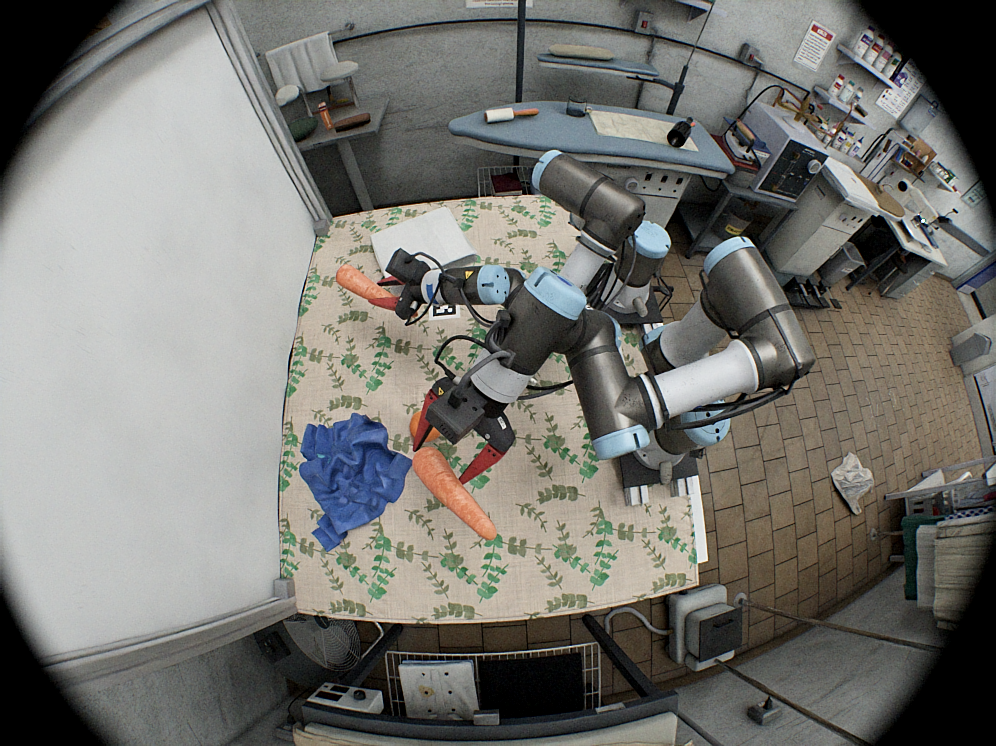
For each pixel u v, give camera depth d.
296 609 0.586
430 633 1.305
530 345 0.325
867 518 1.314
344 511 0.657
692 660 0.982
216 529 0.461
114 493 0.266
